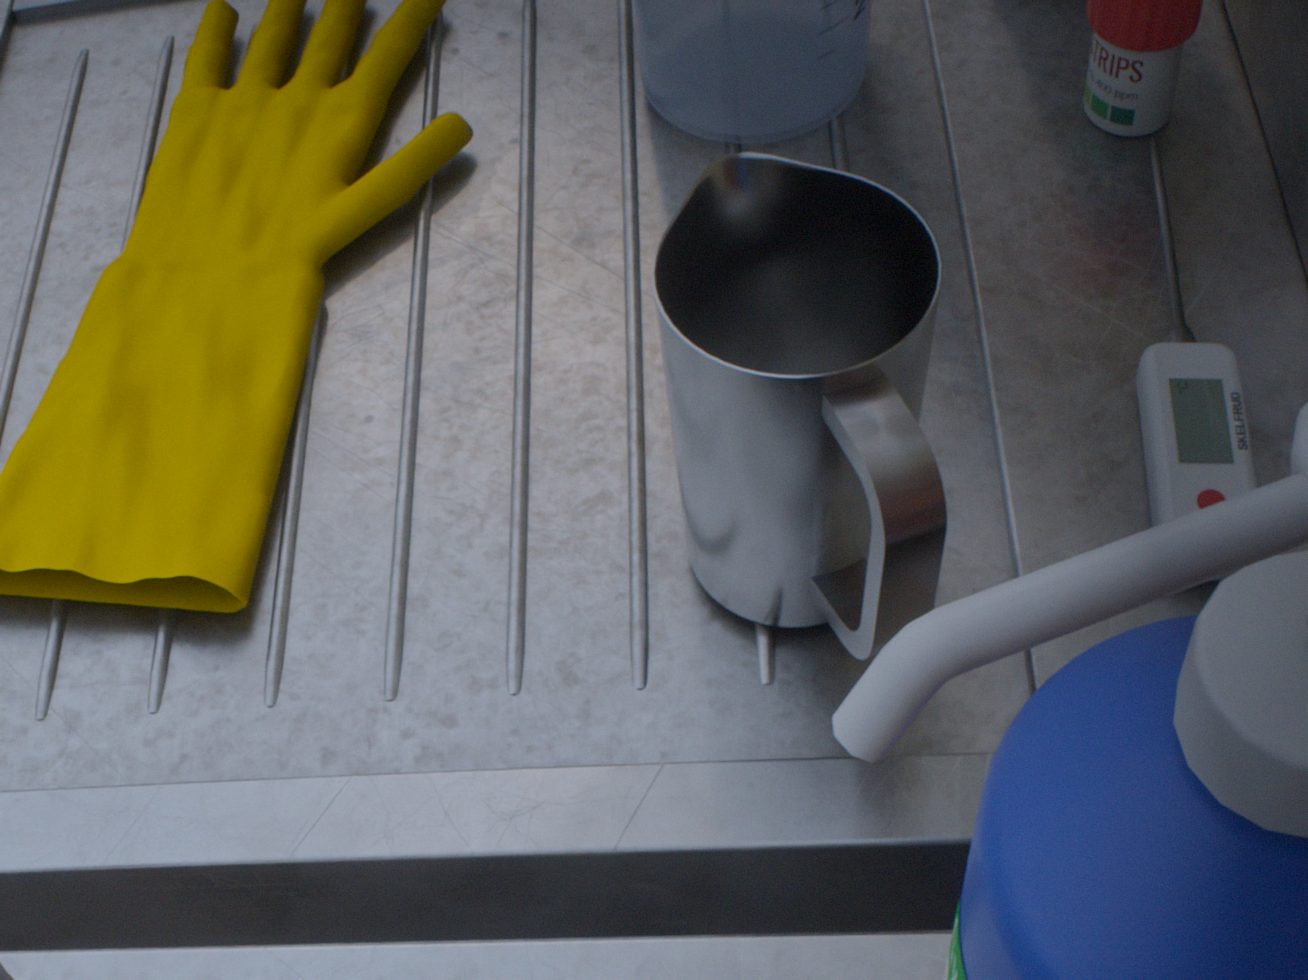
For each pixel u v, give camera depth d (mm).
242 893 585
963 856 525
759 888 551
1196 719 254
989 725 540
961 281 622
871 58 684
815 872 541
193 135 720
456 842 556
